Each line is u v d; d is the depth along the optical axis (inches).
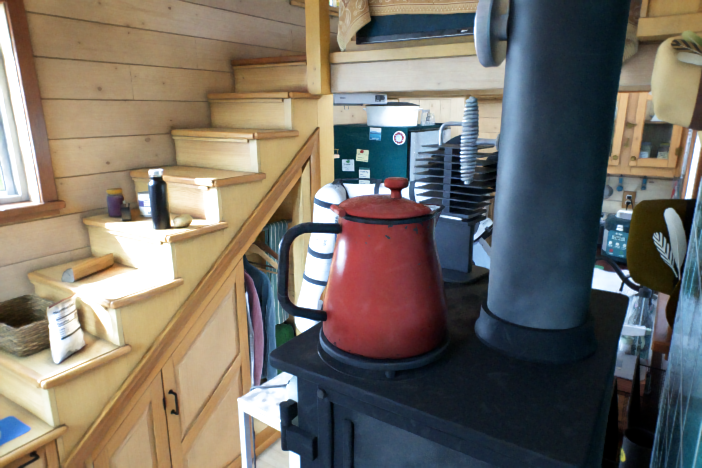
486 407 15.93
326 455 19.21
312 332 21.21
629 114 116.24
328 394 18.42
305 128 101.57
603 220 124.54
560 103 16.67
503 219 18.96
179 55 101.19
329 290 18.60
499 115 222.53
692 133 91.68
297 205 105.19
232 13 111.24
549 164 17.25
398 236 17.00
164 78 98.99
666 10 63.39
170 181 89.09
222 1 108.48
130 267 84.68
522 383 17.30
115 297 71.43
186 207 89.38
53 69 81.73
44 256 84.62
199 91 106.49
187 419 85.81
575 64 16.27
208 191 85.15
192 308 82.25
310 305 61.93
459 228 27.56
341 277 17.90
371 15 88.72
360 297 17.35
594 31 16.00
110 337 73.58
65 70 83.29
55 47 81.56
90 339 74.82
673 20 62.84
